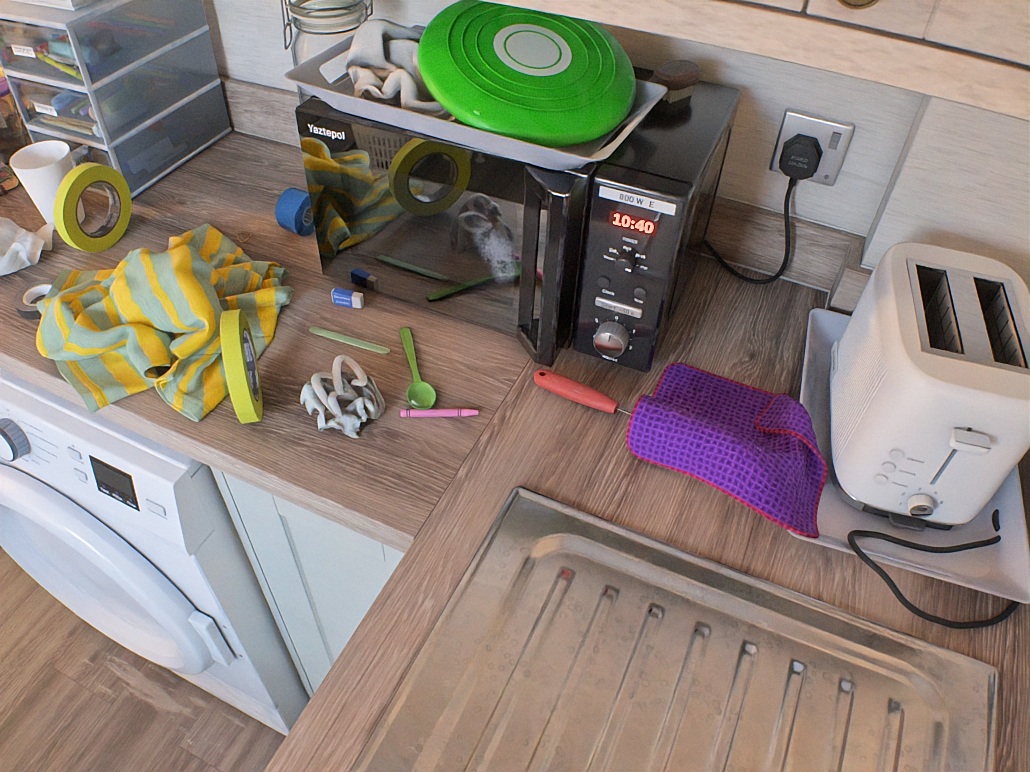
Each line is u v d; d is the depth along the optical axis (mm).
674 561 733
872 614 696
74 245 1019
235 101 1279
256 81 1255
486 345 943
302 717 624
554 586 719
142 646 1323
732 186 1015
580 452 828
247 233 1103
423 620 688
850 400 773
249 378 858
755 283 1036
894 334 689
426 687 643
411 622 686
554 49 785
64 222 986
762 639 684
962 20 493
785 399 857
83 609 1350
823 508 776
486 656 670
